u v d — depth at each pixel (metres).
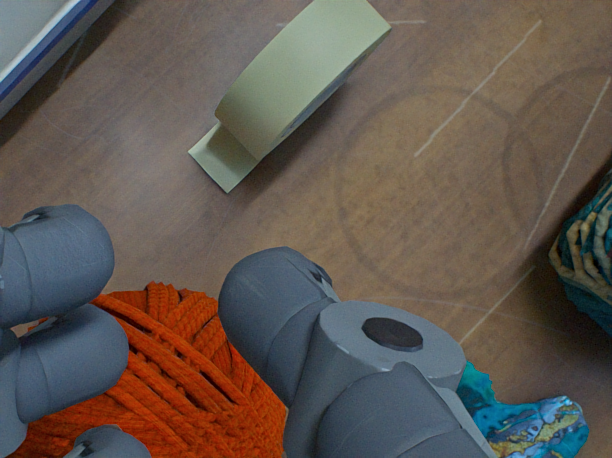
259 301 0.108
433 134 0.275
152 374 0.183
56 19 0.235
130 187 0.263
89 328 0.124
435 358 0.093
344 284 0.269
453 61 0.277
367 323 0.096
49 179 0.260
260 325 0.106
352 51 0.216
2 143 0.259
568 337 0.277
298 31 0.215
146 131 0.265
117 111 0.264
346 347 0.090
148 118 0.265
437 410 0.081
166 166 0.265
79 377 0.122
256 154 0.239
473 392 0.266
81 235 0.108
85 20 0.254
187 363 0.187
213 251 0.265
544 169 0.279
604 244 0.230
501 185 0.277
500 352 0.274
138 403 0.181
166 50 0.266
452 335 0.273
